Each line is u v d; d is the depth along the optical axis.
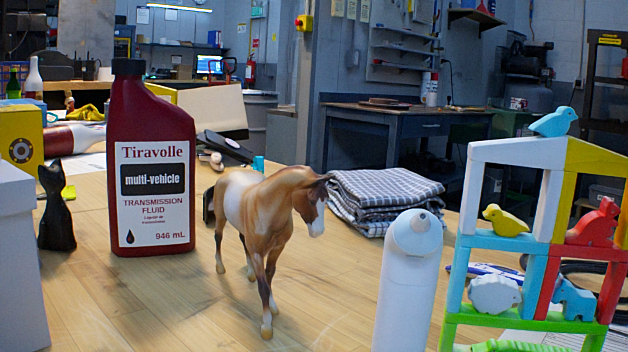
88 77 2.406
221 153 1.132
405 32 2.890
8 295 0.300
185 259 0.541
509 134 3.036
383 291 0.308
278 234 0.389
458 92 3.736
